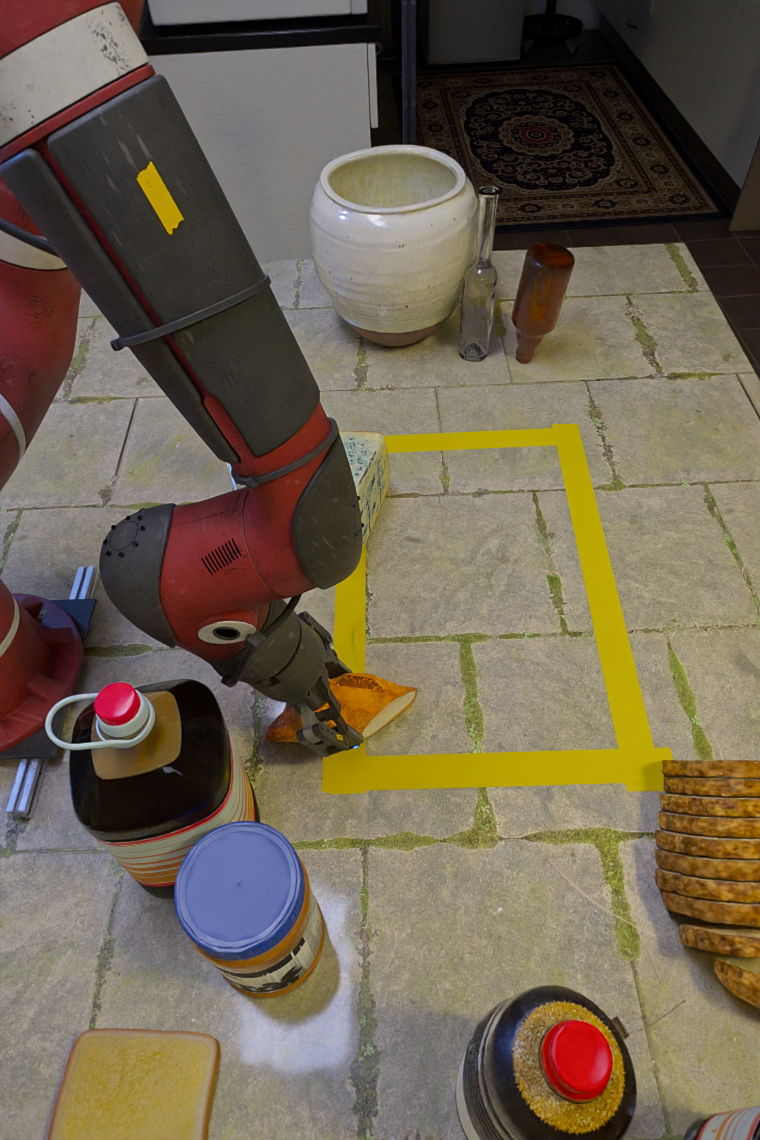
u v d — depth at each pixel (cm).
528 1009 40.7
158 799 54.9
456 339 123.0
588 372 116.4
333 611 89.3
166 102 35.2
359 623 88.1
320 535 47.6
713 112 285.6
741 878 60.6
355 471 90.1
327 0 167.3
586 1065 35.5
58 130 33.0
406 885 69.4
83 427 112.3
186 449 108.4
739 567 91.4
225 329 39.2
